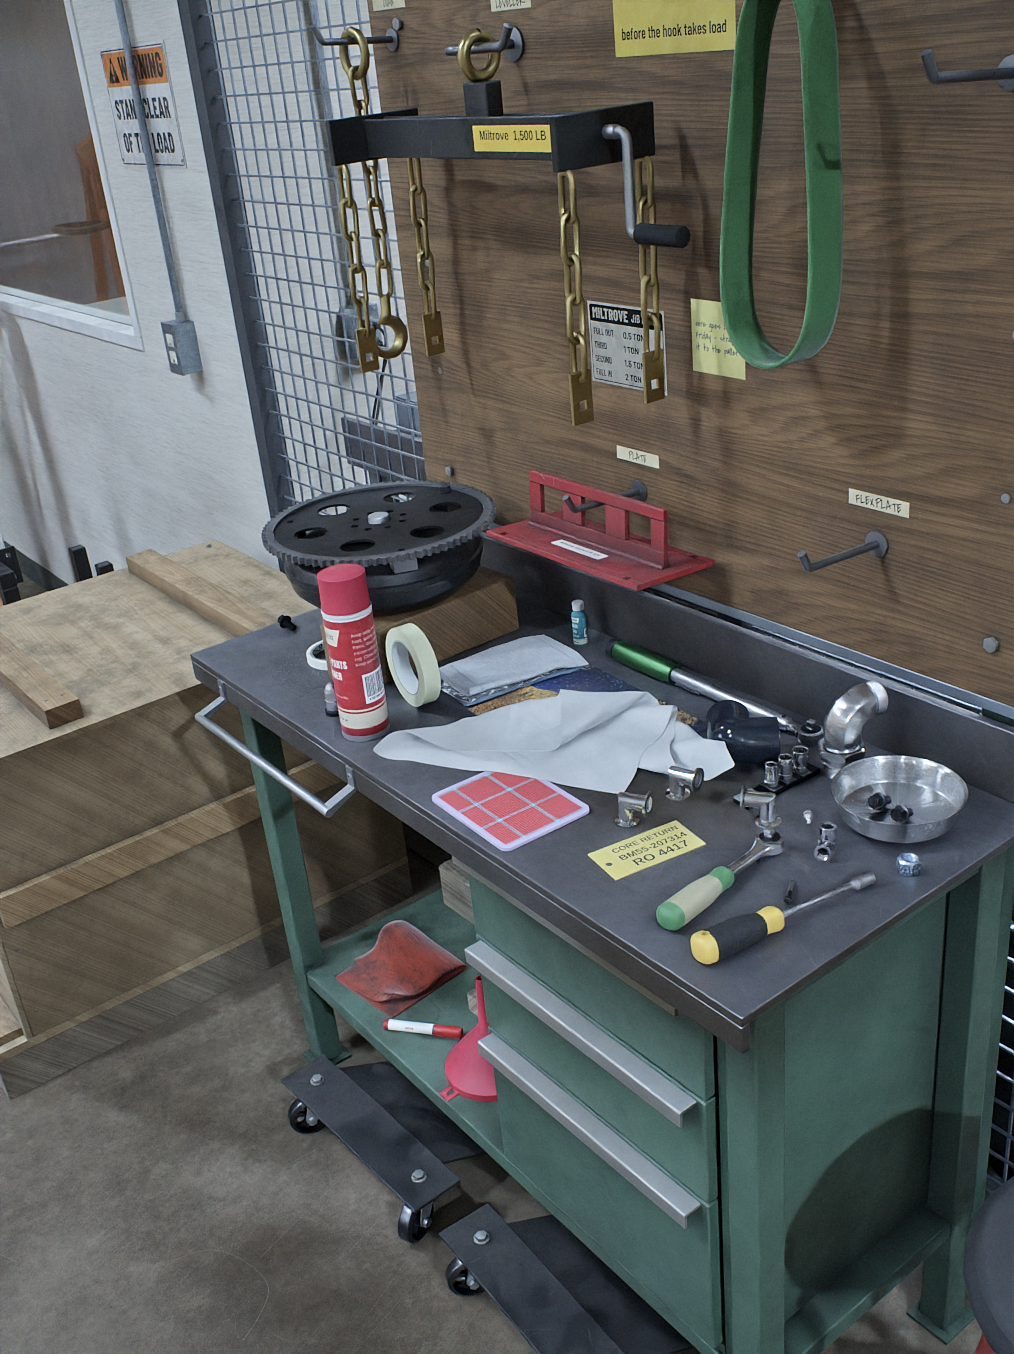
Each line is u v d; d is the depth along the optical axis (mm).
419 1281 2024
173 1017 2640
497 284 1954
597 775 1658
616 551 1794
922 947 1573
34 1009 2442
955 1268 1808
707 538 1779
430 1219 2079
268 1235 2130
